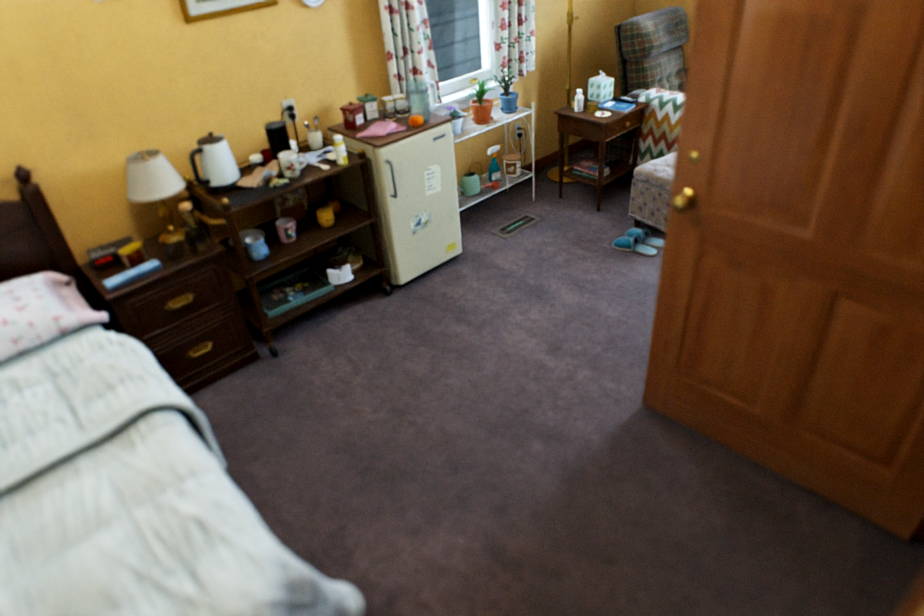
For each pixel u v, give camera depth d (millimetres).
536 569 1953
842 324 1751
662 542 1997
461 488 2236
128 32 2405
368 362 2866
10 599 1323
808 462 2050
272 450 2455
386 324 3102
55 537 1448
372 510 2185
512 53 3778
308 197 3251
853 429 1876
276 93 2931
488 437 2430
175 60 2565
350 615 1652
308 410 2630
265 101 2908
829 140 1559
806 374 1907
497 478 2262
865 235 1601
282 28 2828
